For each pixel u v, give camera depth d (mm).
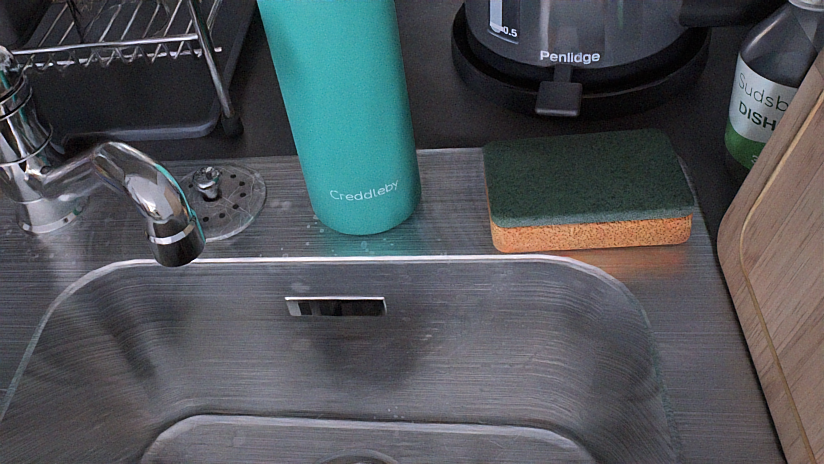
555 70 517
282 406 574
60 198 456
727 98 521
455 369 518
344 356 530
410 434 553
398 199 476
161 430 588
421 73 608
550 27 508
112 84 677
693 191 465
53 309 497
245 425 583
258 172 555
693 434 358
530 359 501
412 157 476
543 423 533
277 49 420
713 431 357
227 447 573
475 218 482
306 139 453
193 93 642
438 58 619
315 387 555
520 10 514
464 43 598
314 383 552
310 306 506
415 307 491
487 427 544
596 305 449
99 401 535
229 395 578
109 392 545
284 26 402
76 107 661
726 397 368
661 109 526
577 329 469
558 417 523
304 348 532
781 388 347
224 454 569
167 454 578
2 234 559
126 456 560
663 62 524
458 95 579
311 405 568
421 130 558
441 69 607
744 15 484
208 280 509
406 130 460
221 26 715
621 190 438
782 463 341
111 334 536
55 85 694
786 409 342
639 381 421
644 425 411
